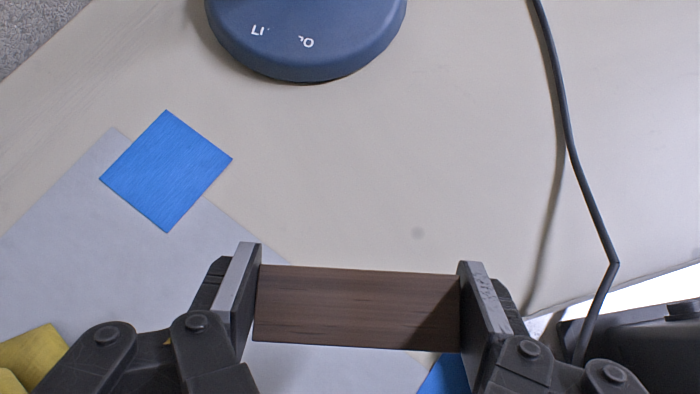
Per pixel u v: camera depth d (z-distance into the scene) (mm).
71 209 240
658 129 261
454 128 259
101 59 268
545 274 236
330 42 254
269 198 245
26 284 229
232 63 269
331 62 254
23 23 271
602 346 206
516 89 267
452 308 146
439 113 262
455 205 246
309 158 252
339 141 256
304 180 248
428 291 148
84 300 227
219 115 259
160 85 264
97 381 96
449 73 269
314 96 263
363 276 149
